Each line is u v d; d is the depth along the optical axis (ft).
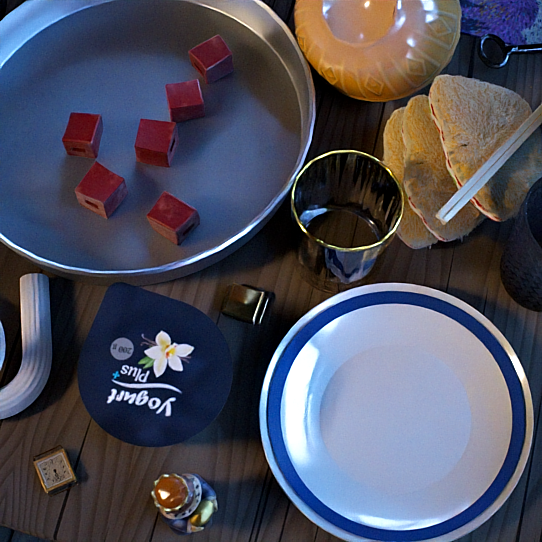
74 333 2.228
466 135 2.137
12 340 2.219
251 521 2.057
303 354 2.161
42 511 2.057
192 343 2.014
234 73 2.512
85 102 2.475
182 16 2.591
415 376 2.171
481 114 2.174
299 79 2.452
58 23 2.583
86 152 2.368
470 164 2.103
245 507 2.069
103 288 2.274
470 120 2.157
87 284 2.278
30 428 2.134
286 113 2.462
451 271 2.299
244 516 2.061
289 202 2.369
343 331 2.192
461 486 2.053
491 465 2.063
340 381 2.166
